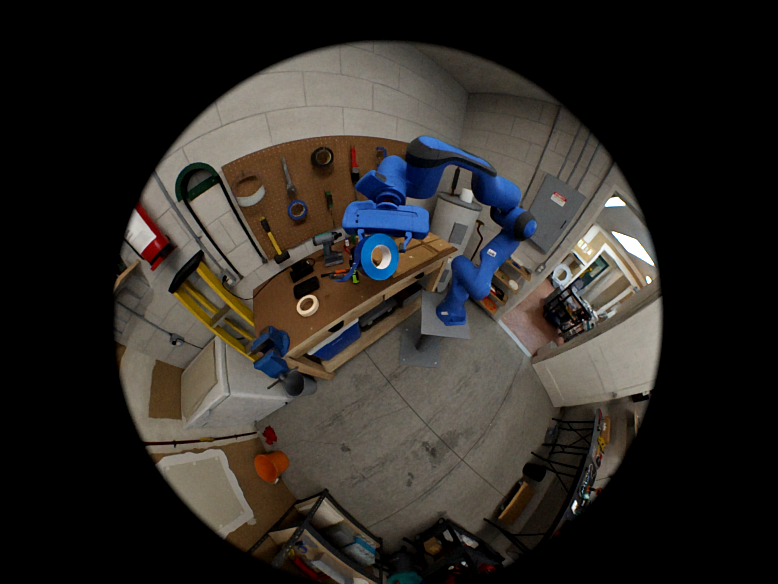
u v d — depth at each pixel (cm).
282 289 67.0
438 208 99.2
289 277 72.3
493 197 23.9
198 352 45.6
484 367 131.6
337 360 110.7
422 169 19.4
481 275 47.0
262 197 36.5
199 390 29.2
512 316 171.4
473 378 125.7
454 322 80.0
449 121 40.1
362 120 29.9
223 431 43.1
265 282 70.7
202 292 37.1
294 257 77.9
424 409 111.2
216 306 49.3
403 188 24.0
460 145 63.8
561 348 85.8
